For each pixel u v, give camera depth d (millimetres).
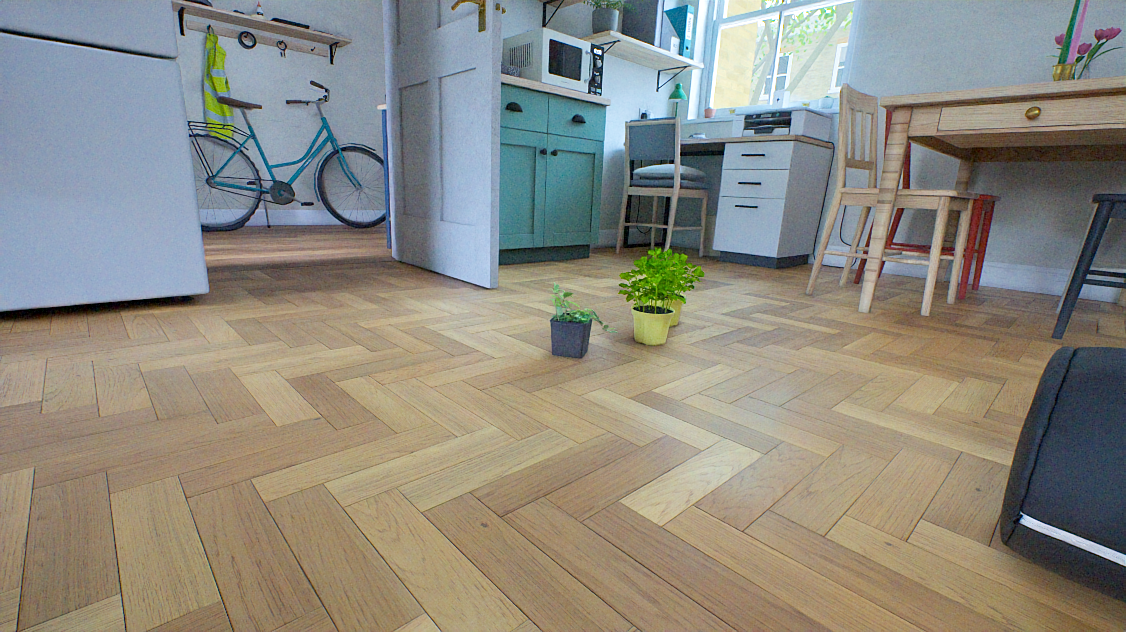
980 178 2641
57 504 611
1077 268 1574
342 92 4424
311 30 3941
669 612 493
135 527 577
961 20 2610
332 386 996
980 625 494
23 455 711
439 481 694
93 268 1373
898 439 879
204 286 1554
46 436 764
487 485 689
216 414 858
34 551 535
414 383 1029
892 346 1454
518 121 2453
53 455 714
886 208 1789
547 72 2540
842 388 1108
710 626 479
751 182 2904
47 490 637
